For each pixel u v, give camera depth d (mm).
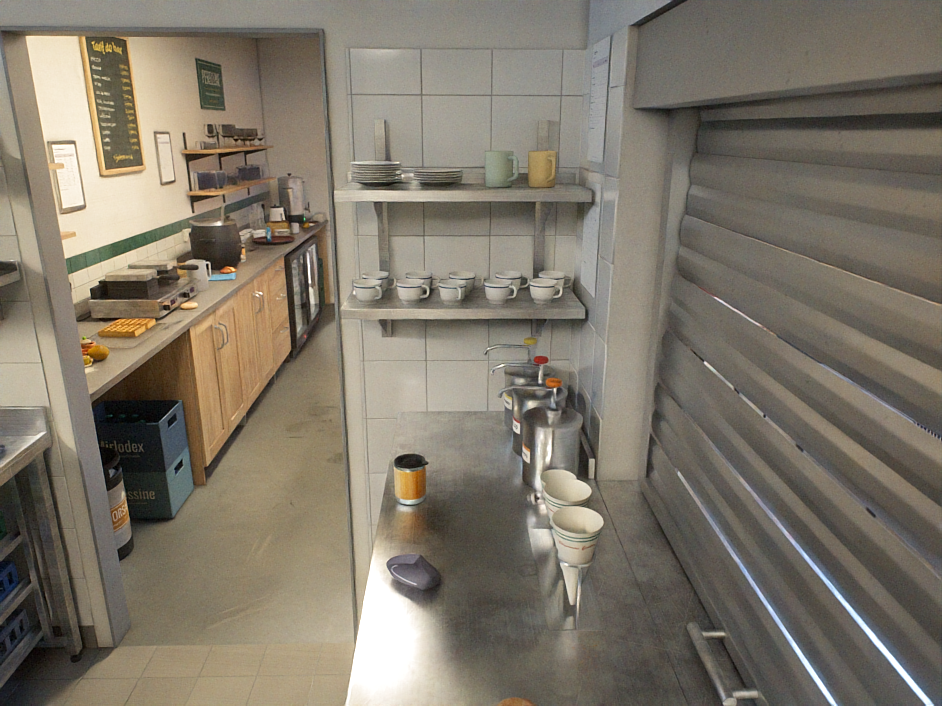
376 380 2283
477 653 1244
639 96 1515
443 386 2296
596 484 1843
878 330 891
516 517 1682
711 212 1476
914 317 820
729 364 1340
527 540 1588
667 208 1595
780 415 1134
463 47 1984
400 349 2252
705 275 1488
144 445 3300
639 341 1747
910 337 826
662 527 1623
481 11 1957
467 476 1880
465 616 1339
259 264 4935
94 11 1929
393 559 1438
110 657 2531
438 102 2022
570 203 2123
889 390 867
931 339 790
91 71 3668
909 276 842
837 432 977
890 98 891
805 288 1070
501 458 1984
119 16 1935
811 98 1084
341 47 1975
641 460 1825
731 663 1223
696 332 1520
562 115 2043
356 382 2290
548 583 1431
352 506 2432
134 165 4162
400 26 1963
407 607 1363
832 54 752
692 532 1491
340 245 2149
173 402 3547
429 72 1996
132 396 3594
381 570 1478
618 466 1855
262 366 4849
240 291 4350
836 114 1024
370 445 2354
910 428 821
